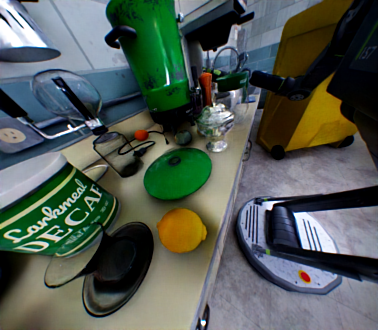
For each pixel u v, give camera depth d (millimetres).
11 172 155
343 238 750
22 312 155
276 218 640
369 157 1161
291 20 888
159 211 229
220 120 259
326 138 1164
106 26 451
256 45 2165
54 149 393
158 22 263
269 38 2036
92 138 462
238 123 467
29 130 319
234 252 816
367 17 209
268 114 1392
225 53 1656
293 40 918
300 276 517
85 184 189
